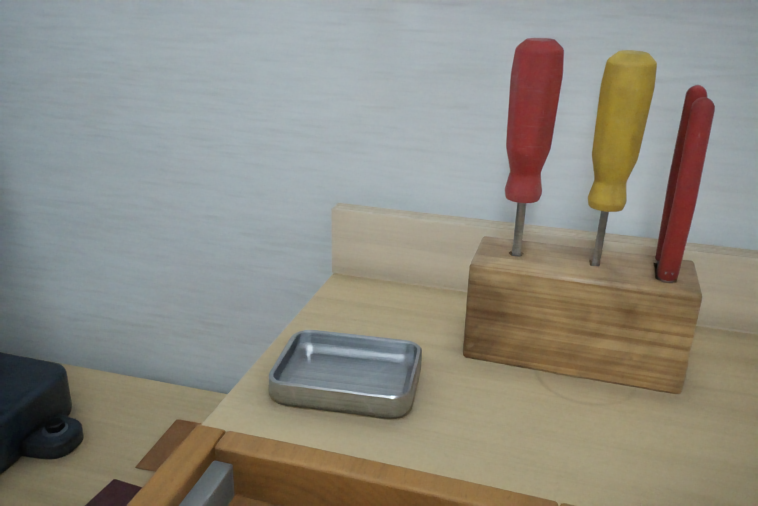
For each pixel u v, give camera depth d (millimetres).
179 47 642
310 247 680
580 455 417
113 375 778
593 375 486
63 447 652
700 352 526
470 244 590
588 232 573
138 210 720
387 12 578
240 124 653
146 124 681
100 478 631
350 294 600
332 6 589
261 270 705
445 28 570
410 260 612
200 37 633
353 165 636
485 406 458
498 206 611
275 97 633
